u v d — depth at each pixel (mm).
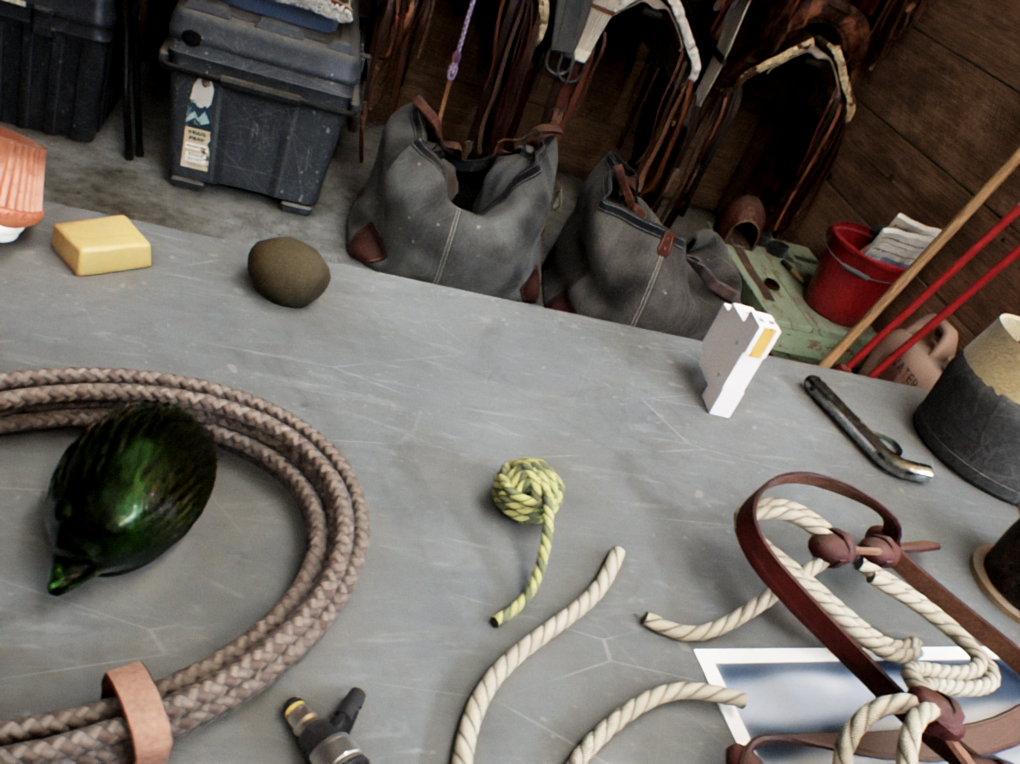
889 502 688
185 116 2475
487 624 463
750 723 467
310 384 570
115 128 2776
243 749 369
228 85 2379
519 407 626
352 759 357
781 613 545
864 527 650
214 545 446
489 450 577
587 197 2651
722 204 3949
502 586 488
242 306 613
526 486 510
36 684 362
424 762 391
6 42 2431
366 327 642
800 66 3354
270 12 2426
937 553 654
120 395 457
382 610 448
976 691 481
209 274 630
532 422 617
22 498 431
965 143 2643
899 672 537
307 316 629
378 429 557
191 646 398
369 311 660
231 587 430
